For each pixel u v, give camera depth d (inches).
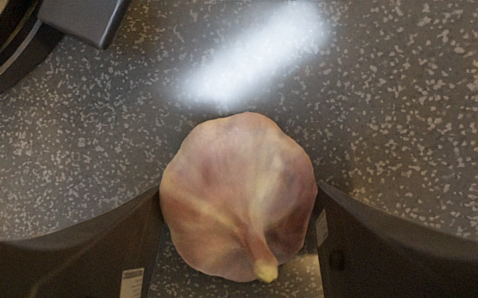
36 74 7.01
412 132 3.87
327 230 3.59
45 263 2.53
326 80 4.42
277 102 4.87
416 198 3.93
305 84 4.60
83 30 4.62
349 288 2.83
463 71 3.46
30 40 5.94
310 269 4.88
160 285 6.34
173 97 5.72
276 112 4.90
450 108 3.59
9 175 7.77
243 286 5.52
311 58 4.49
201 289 5.93
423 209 3.90
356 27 4.06
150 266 4.80
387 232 2.20
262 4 4.73
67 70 6.65
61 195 7.16
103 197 6.68
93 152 6.65
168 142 5.89
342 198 3.27
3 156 7.77
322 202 3.84
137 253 4.26
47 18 4.87
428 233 2.04
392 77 3.91
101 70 6.30
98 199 6.75
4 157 7.76
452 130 3.61
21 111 7.33
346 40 4.17
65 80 6.70
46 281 2.47
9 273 2.17
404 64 3.80
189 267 6.00
